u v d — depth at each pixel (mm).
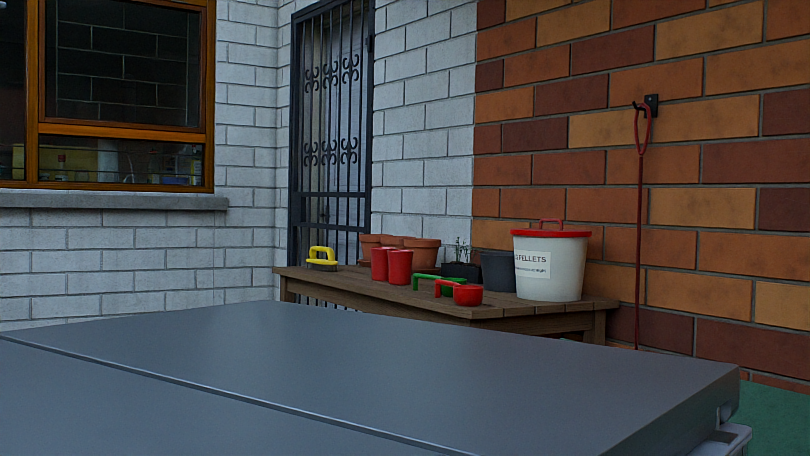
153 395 655
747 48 1743
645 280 1985
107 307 3627
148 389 674
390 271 2281
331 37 3526
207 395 658
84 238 3560
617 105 2059
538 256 1974
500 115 2475
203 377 723
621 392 702
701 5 1839
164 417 590
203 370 753
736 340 1760
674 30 1904
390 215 3056
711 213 1815
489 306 1855
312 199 3961
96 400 635
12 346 850
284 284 2745
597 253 2120
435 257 2613
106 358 798
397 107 3022
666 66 1924
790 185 1657
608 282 2086
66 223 3515
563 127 2232
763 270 1703
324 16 3824
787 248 1657
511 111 2429
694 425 707
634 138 1961
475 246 2586
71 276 3537
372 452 519
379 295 2135
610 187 2088
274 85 4029
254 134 3981
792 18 1648
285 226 3938
